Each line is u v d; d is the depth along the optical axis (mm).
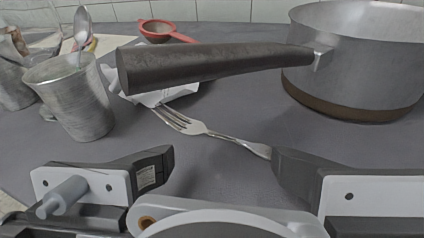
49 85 160
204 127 209
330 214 65
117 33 544
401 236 55
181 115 227
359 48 153
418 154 161
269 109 228
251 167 171
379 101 171
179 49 98
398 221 60
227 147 190
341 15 253
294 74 217
